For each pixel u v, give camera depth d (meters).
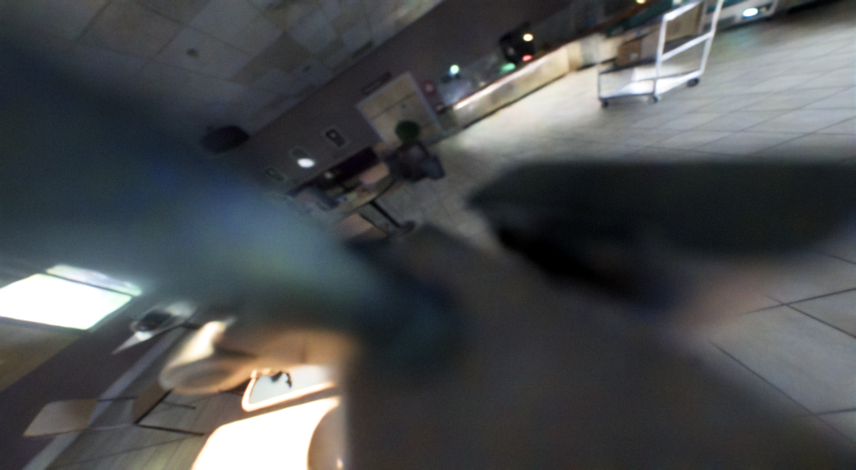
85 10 1.412
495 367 0.090
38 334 2.476
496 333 0.101
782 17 2.398
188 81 2.568
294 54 3.292
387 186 2.003
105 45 1.680
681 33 3.151
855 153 0.077
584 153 2.072
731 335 0.724
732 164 0.096
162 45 1.946
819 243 0.062
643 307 0.124
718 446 0.053
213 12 1.919
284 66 3.461
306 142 6.220
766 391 0.057
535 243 0.148
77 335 2.676
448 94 5.731
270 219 0.050
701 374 0.063
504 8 4.680
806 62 1.626
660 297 0.106
